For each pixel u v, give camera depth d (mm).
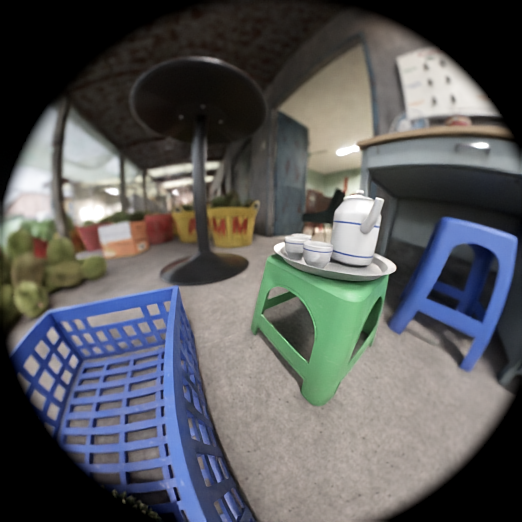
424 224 595
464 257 412
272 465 121
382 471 75
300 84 1126
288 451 144
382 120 614
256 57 940
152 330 303
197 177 751
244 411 214
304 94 1624
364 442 136
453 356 238
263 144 2142
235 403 229
